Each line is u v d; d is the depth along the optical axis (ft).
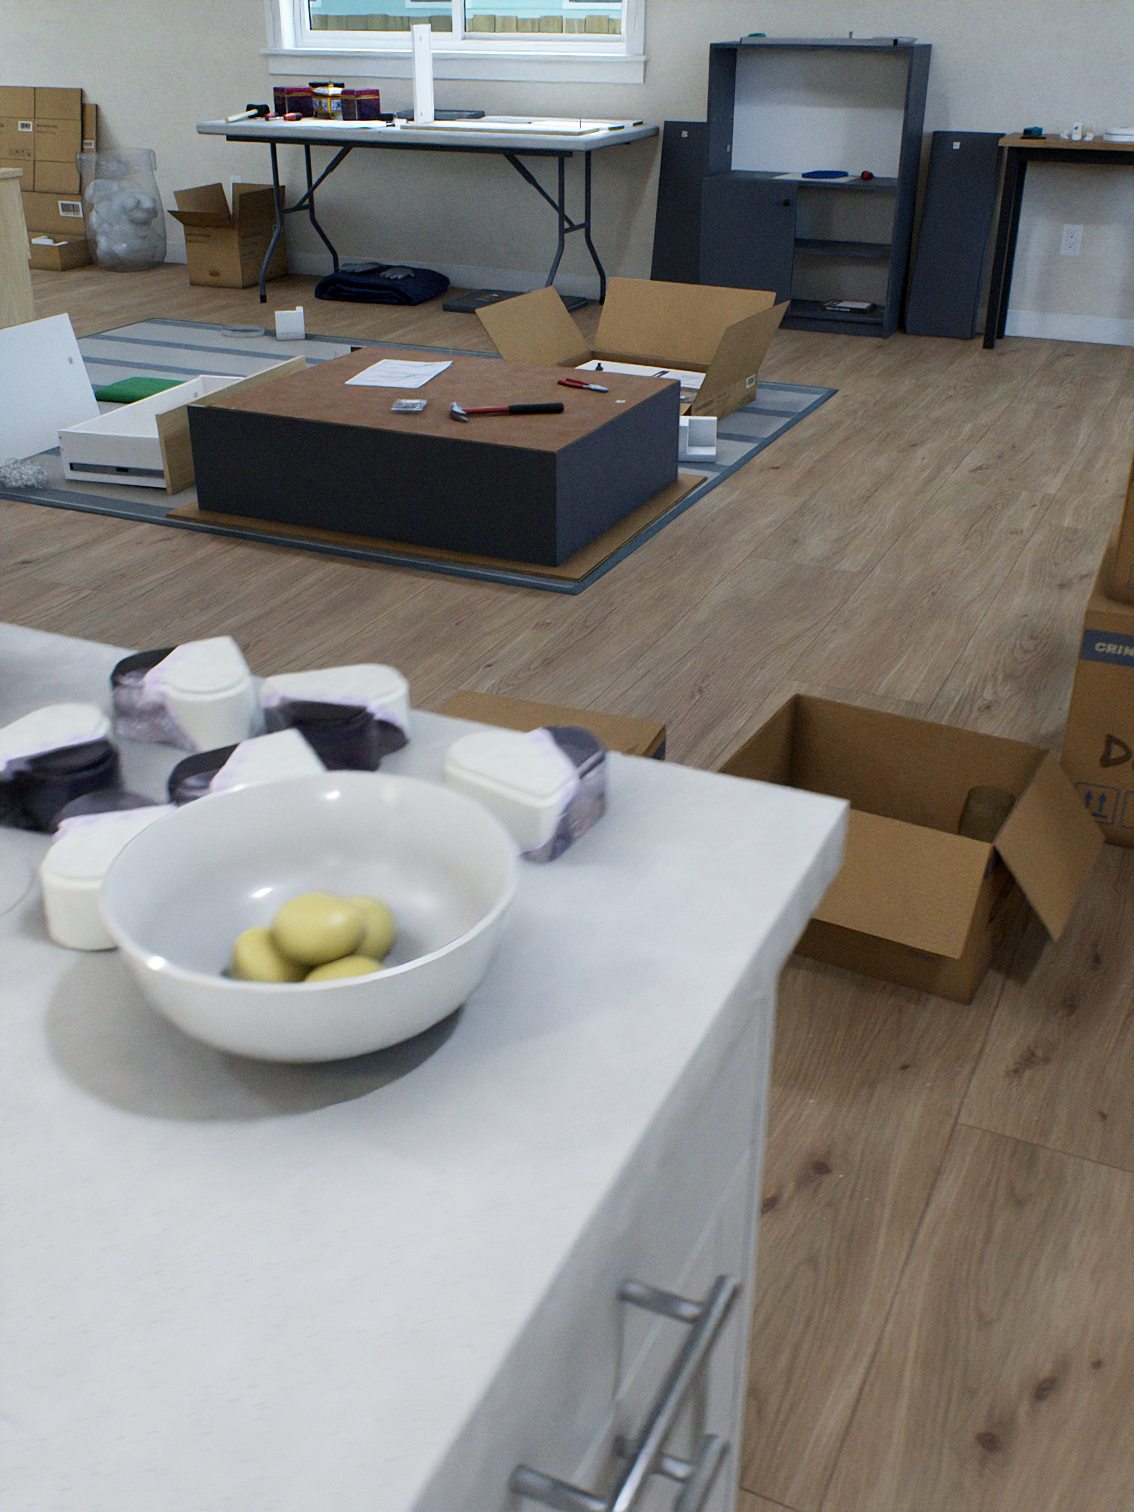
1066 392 17.103
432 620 10.961
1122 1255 5.482
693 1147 2.201
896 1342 5.131
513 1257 1.502
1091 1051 6.531
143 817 2.066
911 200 19.426
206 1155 1.632
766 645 10.547
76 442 13.809
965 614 11.068
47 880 1.954
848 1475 4.673
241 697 2.483
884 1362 5.056
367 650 10.466
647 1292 1.979
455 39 21.766
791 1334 5.161
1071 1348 5.108
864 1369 5.031
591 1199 1.573
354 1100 1.713
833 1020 6.727
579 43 21.010
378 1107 1.702
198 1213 1.555
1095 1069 6.423
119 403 16.573
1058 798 7.068
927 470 14.352
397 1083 1.740
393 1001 1.626
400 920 1.961
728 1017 1.917
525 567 11.825
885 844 6.605
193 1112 1.695
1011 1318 5.223
